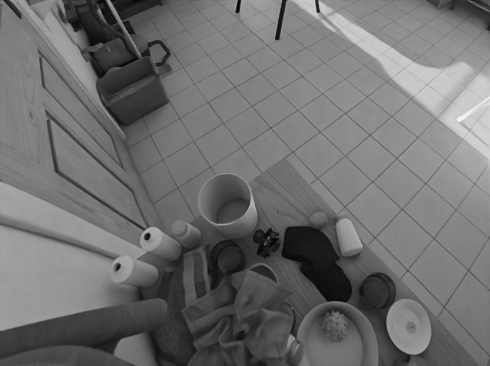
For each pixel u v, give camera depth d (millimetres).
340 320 542
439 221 1289
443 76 1980
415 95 1855
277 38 2200
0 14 734
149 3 2494
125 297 547
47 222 431
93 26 1914
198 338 528
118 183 994
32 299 349
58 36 1223
